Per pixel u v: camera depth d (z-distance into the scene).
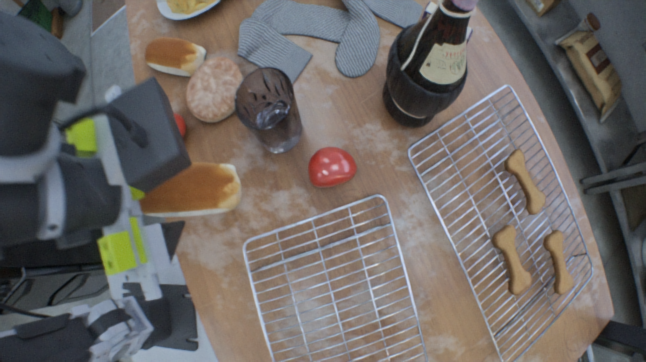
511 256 0.303
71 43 1.513
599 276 0.330
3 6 1.075
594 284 0.329
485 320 0.305
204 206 0.266
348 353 0.307
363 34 0.382
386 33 0.397
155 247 0.200
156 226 0.207
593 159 1.259
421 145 0.369
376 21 0.380
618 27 0.952
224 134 0.380
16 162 0.075
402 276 0.316
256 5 0.413
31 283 0.571
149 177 0.148
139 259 0.186
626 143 1.036
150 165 0.142
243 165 0.372
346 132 0.374
